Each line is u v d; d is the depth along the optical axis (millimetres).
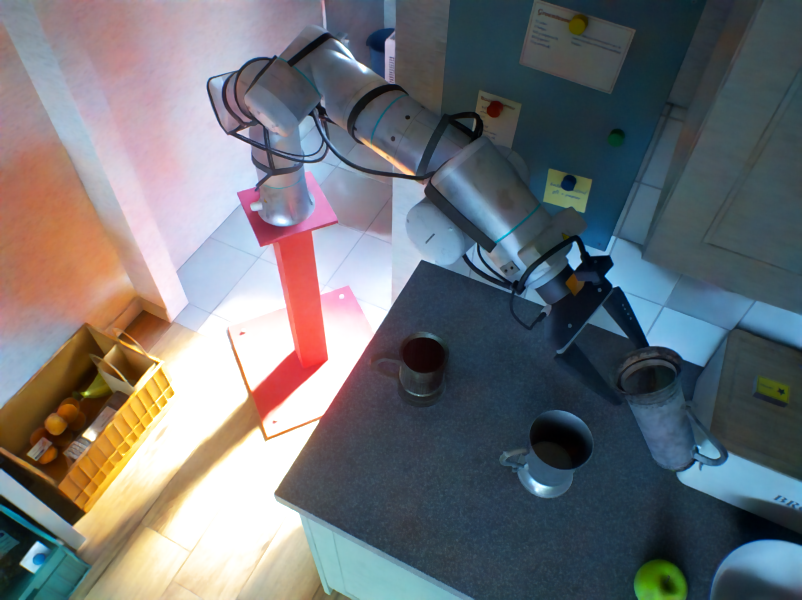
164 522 1930
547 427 1069
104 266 2172
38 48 1529
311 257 1842
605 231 1111
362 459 1119
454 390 1211
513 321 1316
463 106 1059
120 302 2319
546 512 1064
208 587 1814
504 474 1105
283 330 2378
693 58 843
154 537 1901
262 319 2409
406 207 1330
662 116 915
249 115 1199
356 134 1001
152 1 1931
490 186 780
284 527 1928
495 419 1173
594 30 864
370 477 1099
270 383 2233
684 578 939
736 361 1068
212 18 2208
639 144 958
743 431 987
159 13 1975
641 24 829
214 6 2194
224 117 1354
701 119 599
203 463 2054
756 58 499
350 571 1436
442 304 1342
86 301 2152
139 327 2392
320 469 1106
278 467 2050
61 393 2127
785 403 1004
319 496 1076
